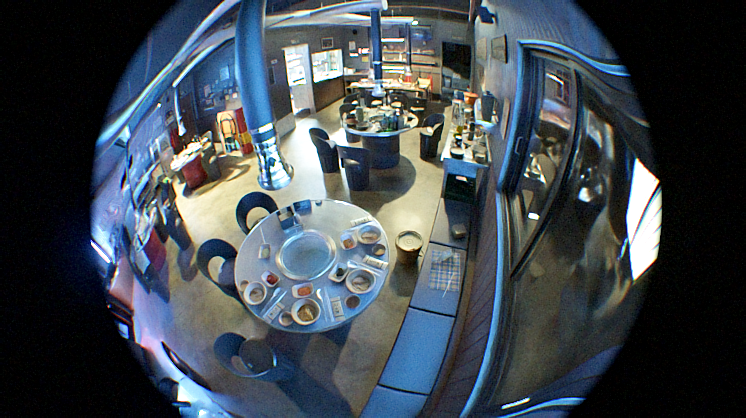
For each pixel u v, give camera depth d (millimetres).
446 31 4647
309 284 1242
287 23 2018
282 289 1233
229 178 3588
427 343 1192
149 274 1168
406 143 4106
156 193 3490
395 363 1104
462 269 1597
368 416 797
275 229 1617
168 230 1905
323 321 1087
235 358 1313
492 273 1063
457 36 4633
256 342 1162
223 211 2883
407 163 3565
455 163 2069
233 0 307
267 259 1404
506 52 1072
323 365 1419
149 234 1555
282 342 1551
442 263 1653
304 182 3299
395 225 2576
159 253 1915
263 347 1141
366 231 1548
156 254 1821
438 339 1204
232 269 1630
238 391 980
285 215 1657
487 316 885
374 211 2764
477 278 1407
